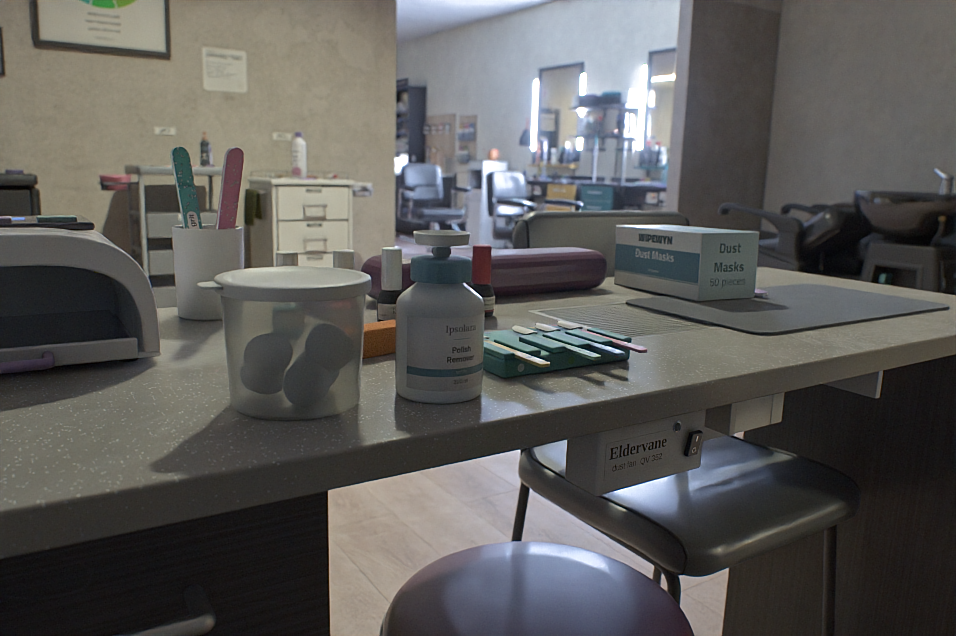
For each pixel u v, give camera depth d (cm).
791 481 114.6
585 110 760.7
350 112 401.2
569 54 786.5
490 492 218.0
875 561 121.1
